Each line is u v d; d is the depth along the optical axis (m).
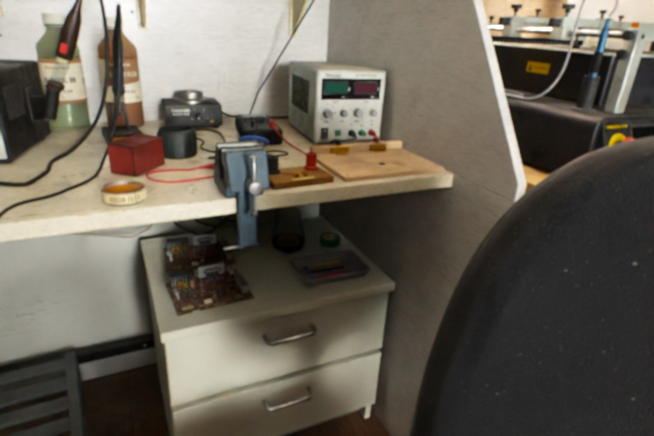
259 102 1.239
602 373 0.302
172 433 1.026
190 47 1.114
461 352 0.312
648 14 1.399
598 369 0.301
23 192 0.666
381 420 1.249
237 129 1.052
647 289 0.290
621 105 0.822
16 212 0.601
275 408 1.026
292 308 0.963
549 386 0.308
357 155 0.906
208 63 1.146
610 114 0.809
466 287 0.318
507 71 1.079
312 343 1.043
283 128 1.134
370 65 1.070
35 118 0.865
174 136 0.831
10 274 1.140
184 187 0.719
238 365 0.976
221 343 0.935
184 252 1.133
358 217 1.220
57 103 0.861
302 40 1.224
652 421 0.303
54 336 1.249
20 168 0.761
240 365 0.978
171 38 1.089
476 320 0.306
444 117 0.860
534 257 0.293
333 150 0.906
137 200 0.647
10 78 0.775
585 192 0.283
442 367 0.326
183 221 1.278
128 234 1.227
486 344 0.305
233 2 1.116
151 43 1.075
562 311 0.297
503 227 0.312
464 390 0.314
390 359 1.162
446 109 0.852
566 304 0.296
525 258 0.293
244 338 0.955
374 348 1.139
